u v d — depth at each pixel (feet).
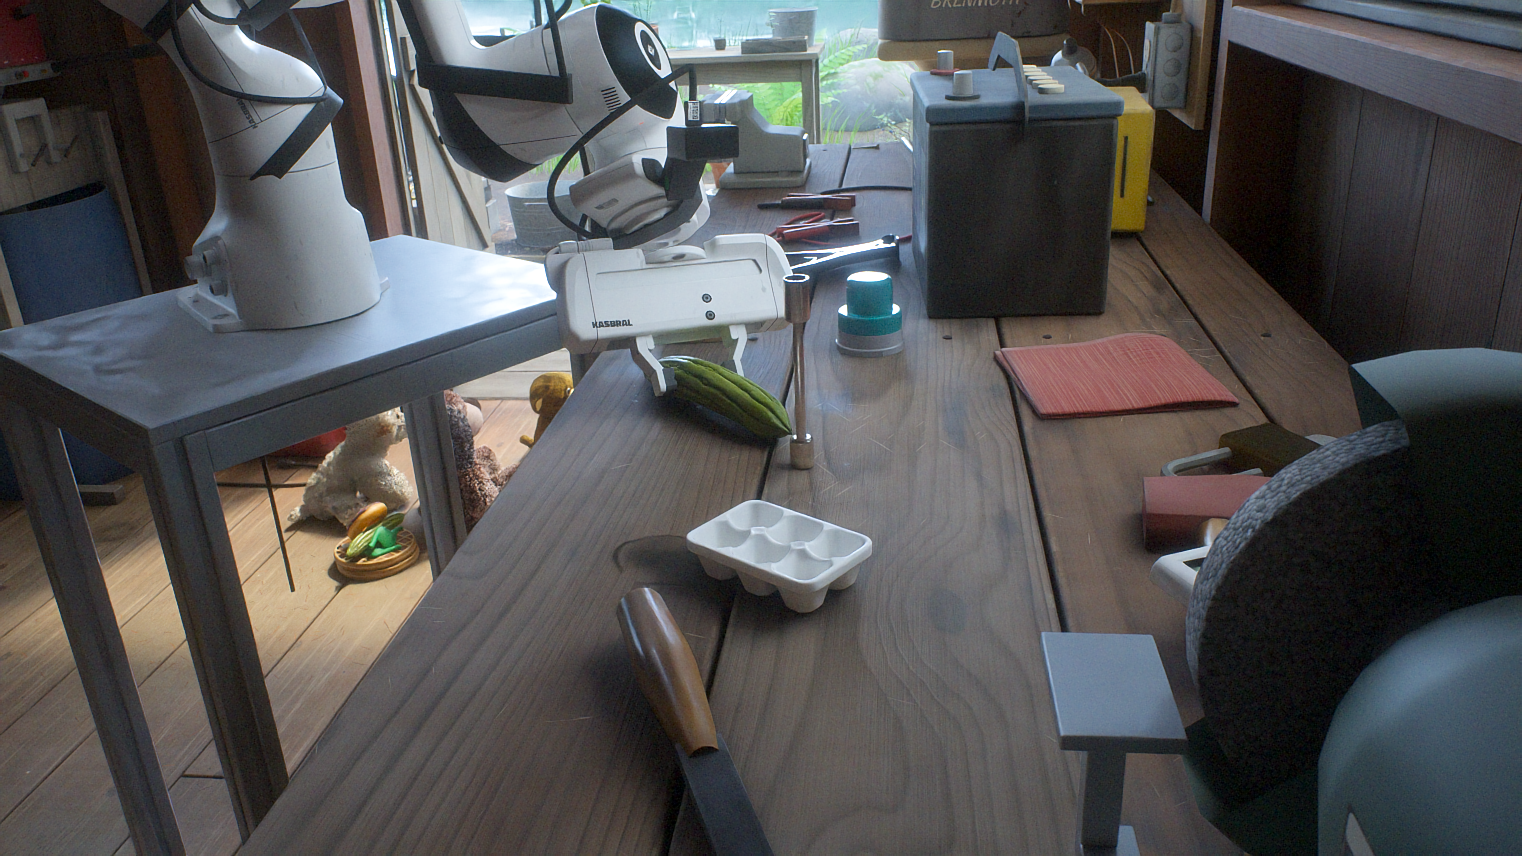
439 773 1.784
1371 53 3.078
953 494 2.575
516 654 2.074
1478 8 2.985
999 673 1.954
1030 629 2.071
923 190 3.740
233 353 3.419
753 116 5.833
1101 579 2.216
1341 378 3.098
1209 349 3.351
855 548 2.239
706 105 5.687
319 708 6.966
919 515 2.491
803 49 15.713
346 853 1.634
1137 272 4.107
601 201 3.017
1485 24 2.835
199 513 3.075
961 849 1.586
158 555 8.867
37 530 3.922
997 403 3.050
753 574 2.152
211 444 3.042
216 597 3.163
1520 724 0.831
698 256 3.147
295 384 3.175
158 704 7.081
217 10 3.320
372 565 8.347
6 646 7.772
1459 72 2.586
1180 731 1.205
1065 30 7.515
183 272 11.149
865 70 26.836
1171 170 5.866
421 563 8.558
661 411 3.108
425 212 11.036
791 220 5.034
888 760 1.763
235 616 3.192
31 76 9.301
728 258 3.193
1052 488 2.579
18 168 9.358
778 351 3.510
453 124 2.952
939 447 2.810
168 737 6.774
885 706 1.885
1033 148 3.494
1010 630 2.071
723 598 2.219
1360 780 0.926
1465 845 0.799
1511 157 2.943
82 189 10.513
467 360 3.593
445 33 2.889
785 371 3.350
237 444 3.095
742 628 2.117
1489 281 3.052
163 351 3.468
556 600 2.238
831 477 2.684
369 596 8.153
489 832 1.660
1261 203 4.676
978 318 3.713
